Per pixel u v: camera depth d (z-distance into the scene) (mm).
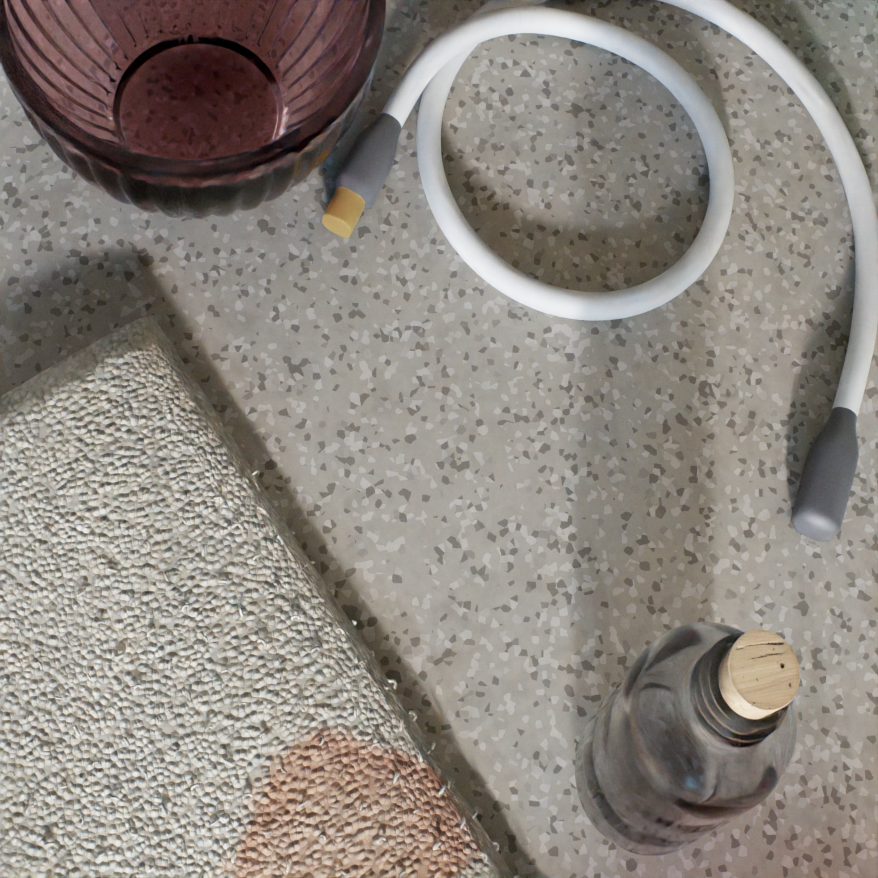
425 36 452
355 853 346
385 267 419
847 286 434
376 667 369
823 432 402
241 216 420
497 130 441
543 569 389
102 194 417
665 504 400
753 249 435
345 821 349
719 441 409
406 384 405
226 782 348
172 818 344
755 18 469
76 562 364
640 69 456
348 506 389
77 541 366
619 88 453
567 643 382
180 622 362
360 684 365
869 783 377
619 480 401
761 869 365
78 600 360
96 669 355
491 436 402
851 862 368
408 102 428
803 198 445
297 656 364
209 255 414
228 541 373
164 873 339
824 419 416
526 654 379
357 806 351
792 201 444
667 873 362
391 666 374
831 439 399
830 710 383
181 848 342
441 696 372
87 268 408
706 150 442
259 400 398
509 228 428
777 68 457
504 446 401
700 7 461
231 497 379
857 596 396
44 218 412
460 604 382
